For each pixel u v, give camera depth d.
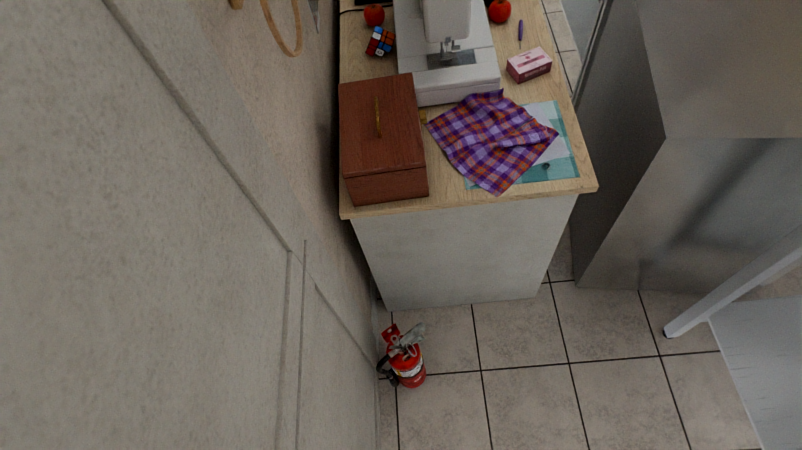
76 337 0.292
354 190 1.018
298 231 0.780
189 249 0.439
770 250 1.035
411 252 1.301
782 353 1.297
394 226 1.165
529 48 1.256
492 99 1.173
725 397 1.467
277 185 0.723
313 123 1.063
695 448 1.411
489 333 1.652
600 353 1.575
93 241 0.315
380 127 0.979
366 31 1.369
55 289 0.280
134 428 0.336
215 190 0.506
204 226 0.473
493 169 1.077
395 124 1.010
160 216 0.397
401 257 1.326
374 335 1.598
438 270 1.422
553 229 1.227
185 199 0.441
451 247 1.287
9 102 0.262
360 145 0.993
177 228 0.422
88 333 0.302
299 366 0.721
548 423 1.491
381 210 1.066
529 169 1.070
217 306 0.483
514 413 1.517
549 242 1.294
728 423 1.432
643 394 1.499
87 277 0.306
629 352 1.565
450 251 1.309
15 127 0.264
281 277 0.693
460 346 1.642
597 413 1.488
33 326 0.262
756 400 1.249
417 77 1.145
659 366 1.533
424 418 1.543
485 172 1.074
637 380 1.521
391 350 1.300
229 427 0.481
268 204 0.647
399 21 1.254
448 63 1.156
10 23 0.268
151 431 0.355
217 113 0.514
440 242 1.257
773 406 1.238
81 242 0.304
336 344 1.006
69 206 0.298
